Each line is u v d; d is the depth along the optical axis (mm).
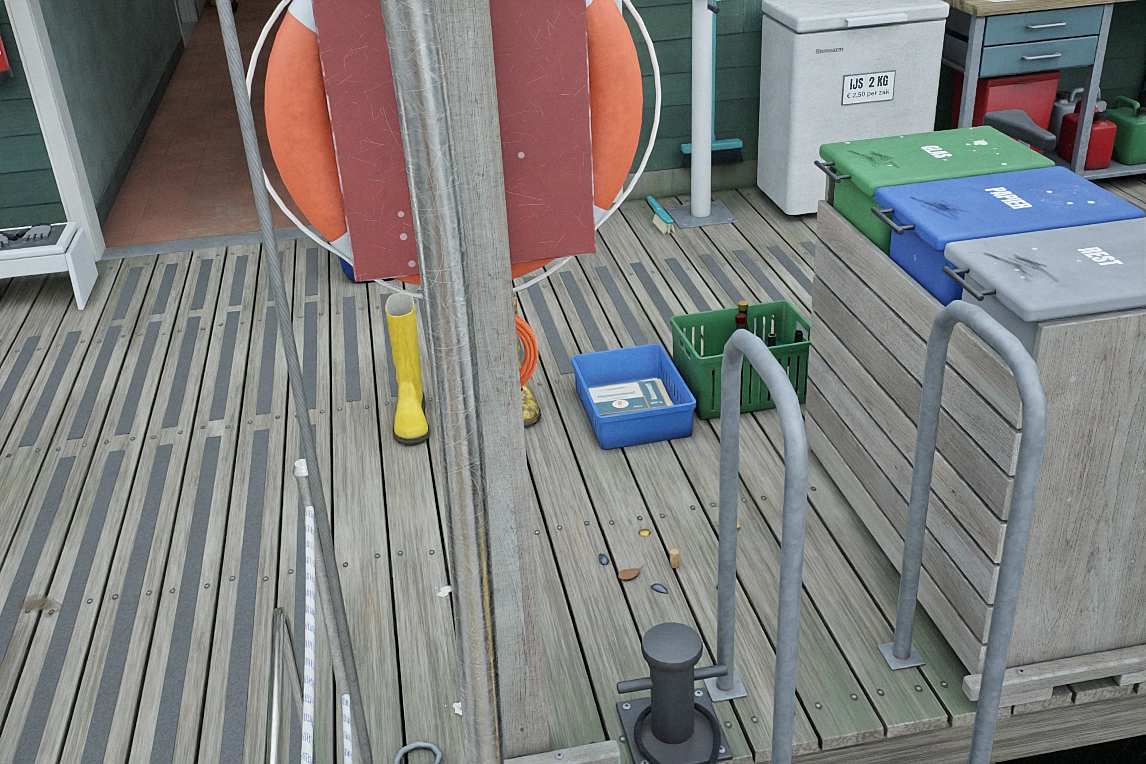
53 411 3728
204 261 4773
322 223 1830
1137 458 2218
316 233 4988
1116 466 2218
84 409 3724
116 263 4806
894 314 2587
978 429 2270
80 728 2497
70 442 3551
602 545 2968
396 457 3384
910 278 2503
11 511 3239
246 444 3490
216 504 3217
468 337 754
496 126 1680
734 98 5031
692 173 4867
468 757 938
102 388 3848
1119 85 5363
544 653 2627
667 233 4806
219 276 4633
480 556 837
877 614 2689
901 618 2497
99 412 3706
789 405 1815
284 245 4895
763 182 5047
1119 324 2057
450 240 716
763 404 3506
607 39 1766
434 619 2747
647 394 3596
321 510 804
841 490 3054
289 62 1696
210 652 2712
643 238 4771
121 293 4525
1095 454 2193
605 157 1859
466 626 866
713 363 3392
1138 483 2250
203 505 3212
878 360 2702
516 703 2225
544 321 4128
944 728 2498
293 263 4721
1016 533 1970
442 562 2938
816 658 2572
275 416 3630
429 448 3727
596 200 1894
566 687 2530
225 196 5476
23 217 4696
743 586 2807
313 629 1465
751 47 4940
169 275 4663
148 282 4620
